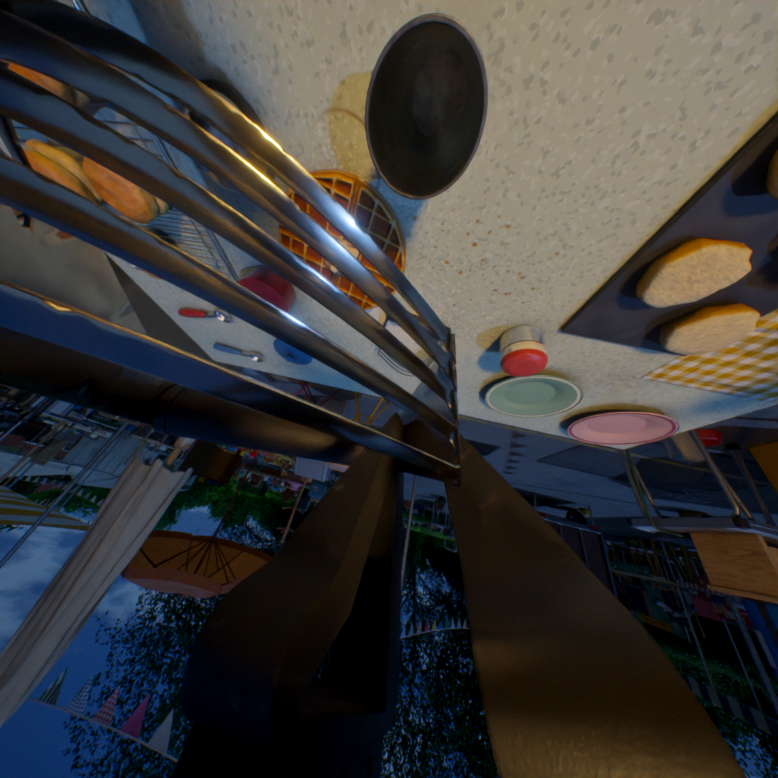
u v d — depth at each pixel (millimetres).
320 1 164
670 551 4730
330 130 219
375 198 242
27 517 4220
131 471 1534
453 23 103
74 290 57
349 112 206
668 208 209
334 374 609
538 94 175
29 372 53
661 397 404
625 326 302
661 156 186
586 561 3334
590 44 154
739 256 202
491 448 2726
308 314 439
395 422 89
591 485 2980
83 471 3080
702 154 180
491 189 227
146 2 182
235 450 3605
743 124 165
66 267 54
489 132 197
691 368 341
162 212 297
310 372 631
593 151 192
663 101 165
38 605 1204
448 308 354
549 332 347
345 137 220
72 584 1256
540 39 157
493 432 2363
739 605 1075
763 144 165
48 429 9792
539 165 206
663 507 3034
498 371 447
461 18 157
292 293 386
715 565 1078
